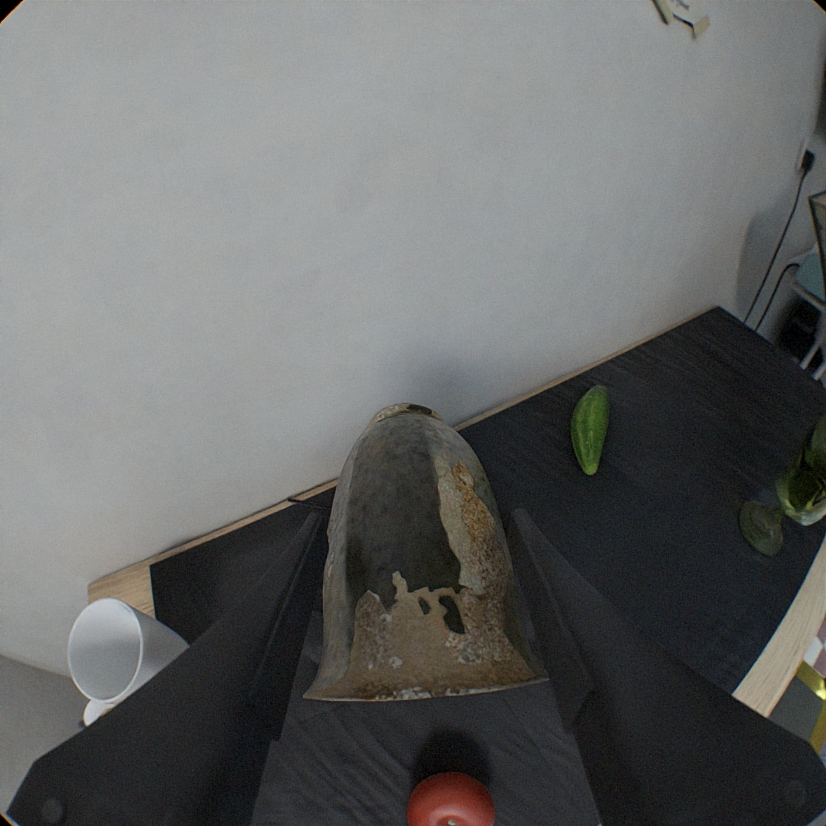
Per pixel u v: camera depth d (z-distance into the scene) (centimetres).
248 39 11.8
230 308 22.3
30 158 9.6
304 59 13.9
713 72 23.3
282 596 7.3
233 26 10.9
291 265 22.5
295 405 30.6
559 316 40.1
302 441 33.8
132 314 18.8
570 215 30.6
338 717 23.0
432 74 17.3
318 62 14.4
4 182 9.3
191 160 15.1
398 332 30.9
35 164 10.0
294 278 23.3
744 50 21.4
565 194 28.6
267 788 18.5
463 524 10.9
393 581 9.6
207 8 9.5
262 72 13.5
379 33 14.3
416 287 28.6
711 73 23.4
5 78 5.7
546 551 8.7
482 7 14.6
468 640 8.4
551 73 19.7
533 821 16.5
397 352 32.3
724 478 35.2
